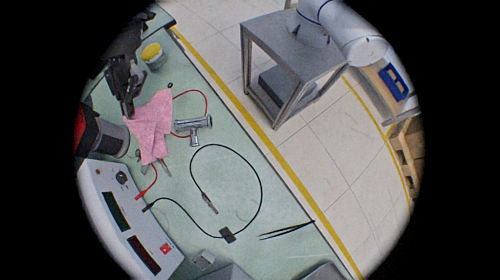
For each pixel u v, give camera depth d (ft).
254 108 3.808
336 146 3.700
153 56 1.014
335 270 0.933
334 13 0.856
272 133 3.728
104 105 1.139
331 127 3.766
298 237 1.004
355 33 0.794
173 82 1.159
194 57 4.031
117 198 0.716
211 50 4.065
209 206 1.008
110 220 0.549
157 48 1.005
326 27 1.063
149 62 1.052
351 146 3.705
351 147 3.701
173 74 1.170
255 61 4.006
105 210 0.555
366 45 0.815
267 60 4.016
